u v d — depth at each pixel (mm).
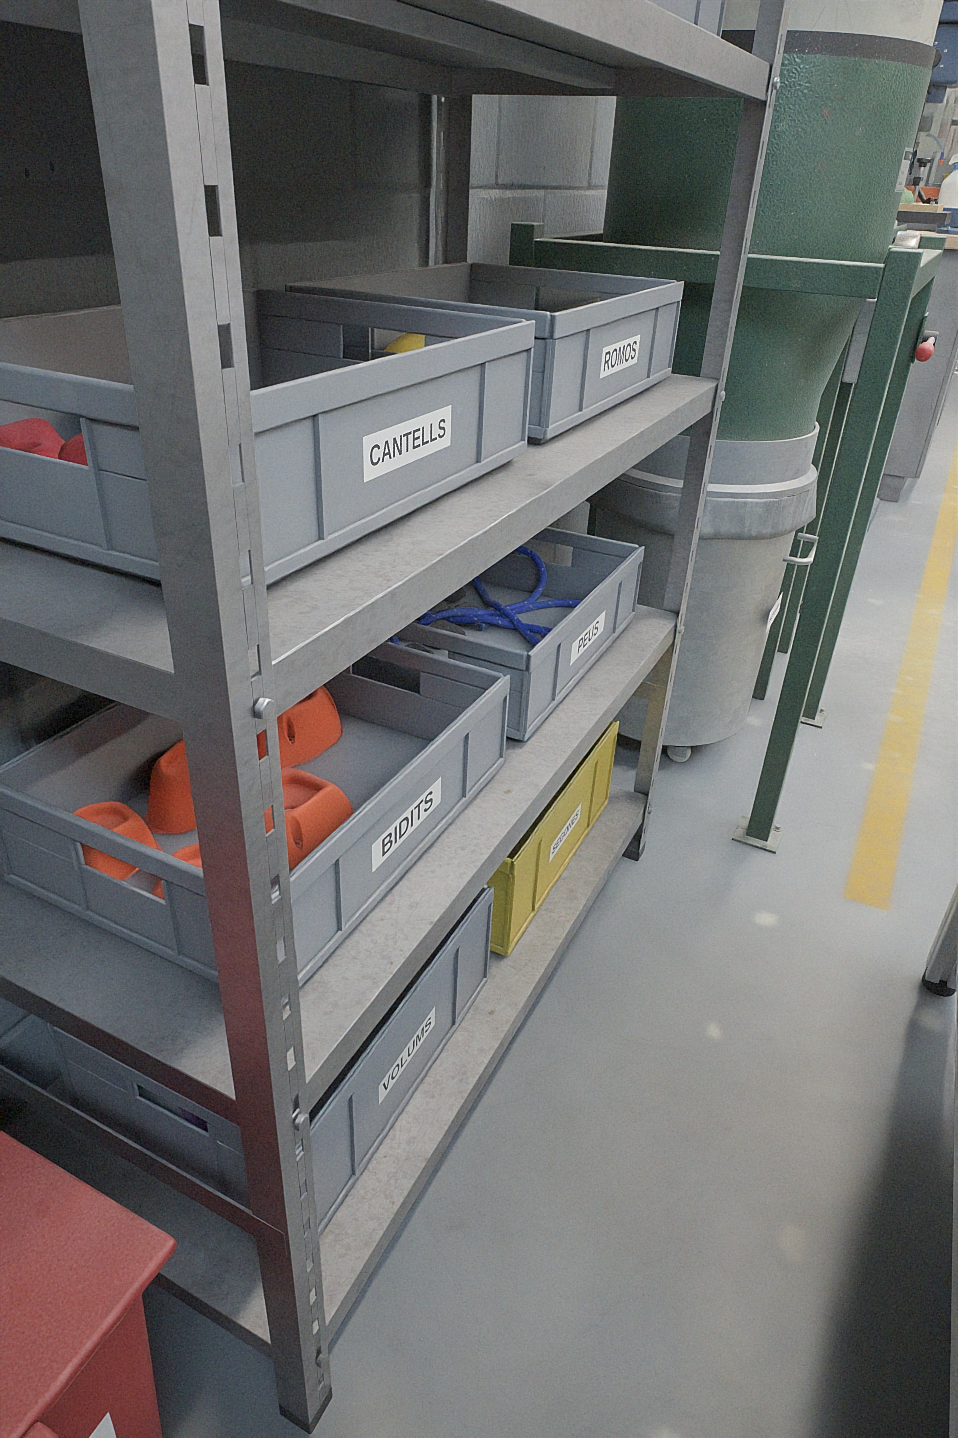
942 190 4150
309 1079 665
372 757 1004
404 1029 968
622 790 1586
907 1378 929
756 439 1491
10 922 786
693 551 1332
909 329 1639
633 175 1365
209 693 460
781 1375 926
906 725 2057
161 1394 890
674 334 1152
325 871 719
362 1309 964
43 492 568
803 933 1473
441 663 979
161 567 435
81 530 567
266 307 885
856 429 1297
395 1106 1007
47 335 699
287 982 587
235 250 378
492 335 715
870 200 1302
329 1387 879
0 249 755
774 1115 1184
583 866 1408
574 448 888
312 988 737
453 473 728
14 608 530
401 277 1096
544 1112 1174
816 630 1450
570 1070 1231
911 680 2246
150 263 361
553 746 1062
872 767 1903
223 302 380
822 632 1451
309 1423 856
